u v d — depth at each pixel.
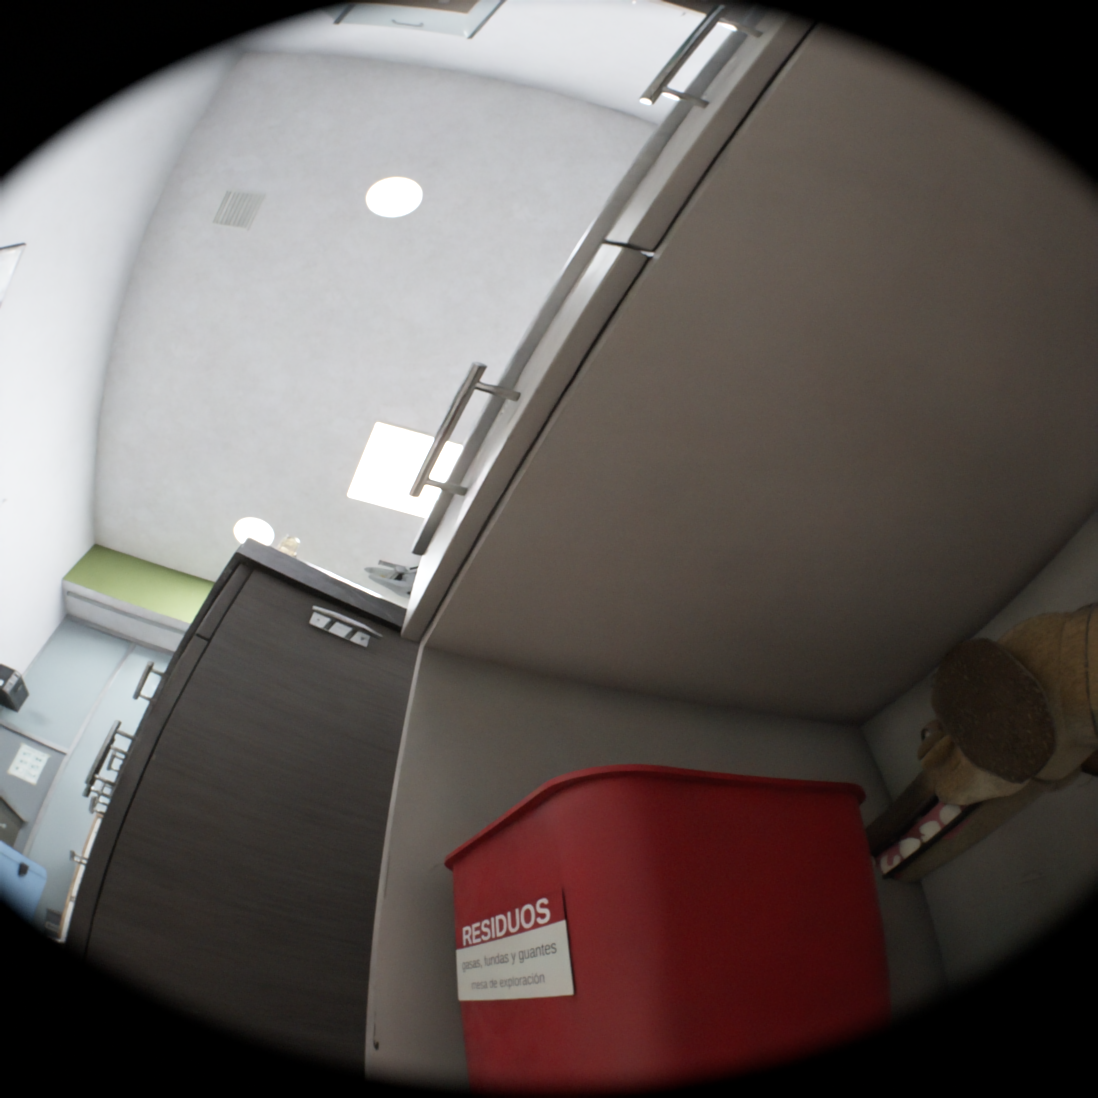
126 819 0.408
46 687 2.919
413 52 1.606
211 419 3.115
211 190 2.219
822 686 0.597
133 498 3.436
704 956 0.162
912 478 0.431
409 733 0.447
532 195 2.400
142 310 2.631
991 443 0.408
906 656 0.573
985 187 0.267
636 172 0.419
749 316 0.352
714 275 0.334
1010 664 0.268
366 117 2.043
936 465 0.423
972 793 0.269
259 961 0.357
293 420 3.153
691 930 0.173
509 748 0.470
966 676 0.292
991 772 0.244
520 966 0.192
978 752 0.258
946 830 0.284
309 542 3.698
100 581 3.412
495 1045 0.166
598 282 0.363
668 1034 0.126
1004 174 0.256
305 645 0.745
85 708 2.962
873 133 0.253
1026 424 0.395
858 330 0.354
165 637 3.593
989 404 0.385
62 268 1.839
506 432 0.446
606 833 0.213
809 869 0.215
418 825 0.373
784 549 0.474
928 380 0.376
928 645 0.564
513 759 0.461
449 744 0.452
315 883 0.477
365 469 3.339
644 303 0.348
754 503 0.445
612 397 0.390
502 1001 0.187
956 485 0.435
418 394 3.090
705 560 0.480
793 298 0.342
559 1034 0.142
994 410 0.388
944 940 0.356
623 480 0.431
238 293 2.642
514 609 0.510
